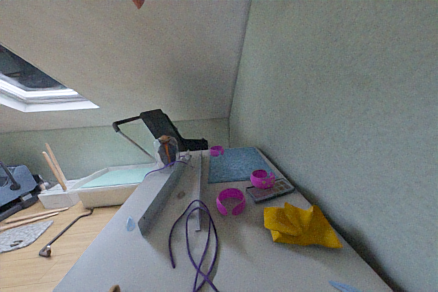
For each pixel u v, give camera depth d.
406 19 0.171
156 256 0.242
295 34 0.382
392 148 0.194
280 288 0.193
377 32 0.200
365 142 0.228
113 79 1.120
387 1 0.187
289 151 0.459
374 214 0.223
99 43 0.844
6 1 0.631
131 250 0.254
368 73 0.216
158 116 1.166
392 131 0.192
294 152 0.431
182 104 1.551
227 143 2.092
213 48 0.943
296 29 0.376
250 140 0.931
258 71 0.684
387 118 0.197
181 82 1.223
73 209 1.617
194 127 1.970
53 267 1.041
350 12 0.235
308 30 0.333
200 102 1.546
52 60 0.919
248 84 0.875
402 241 0.191
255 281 0.201
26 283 0.955
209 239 0.265
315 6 0.307
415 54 0.166
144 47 0.893
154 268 0.224
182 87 1.285
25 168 1.712
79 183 1.577
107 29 0.776
